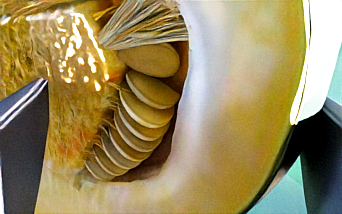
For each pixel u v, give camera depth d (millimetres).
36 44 139
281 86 111
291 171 389
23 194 125
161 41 123
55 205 171
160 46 126
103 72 133
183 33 120
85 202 163
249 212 417
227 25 109
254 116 118
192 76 124
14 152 117
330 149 120
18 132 119
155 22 122
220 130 124
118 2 132
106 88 136
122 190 154
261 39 107
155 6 120
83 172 160
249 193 130
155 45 126
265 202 407
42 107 138
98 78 135
